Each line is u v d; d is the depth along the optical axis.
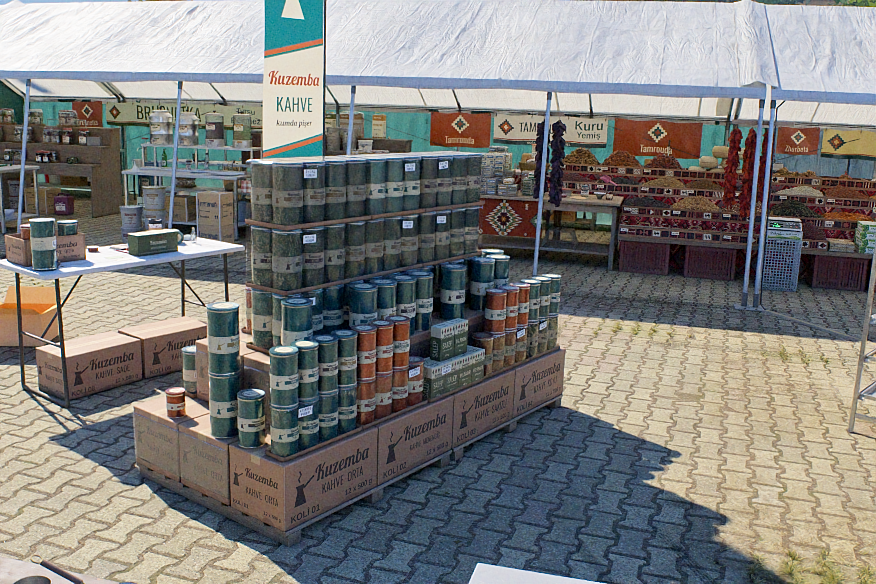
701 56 8.432
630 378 5.621
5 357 5.594
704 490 3.981
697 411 5.044
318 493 3.449
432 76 8.486
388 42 9.419
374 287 3.861
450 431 4.159
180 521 3.524
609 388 5.414
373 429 3.676
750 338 6.717
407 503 3.765
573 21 9.517
